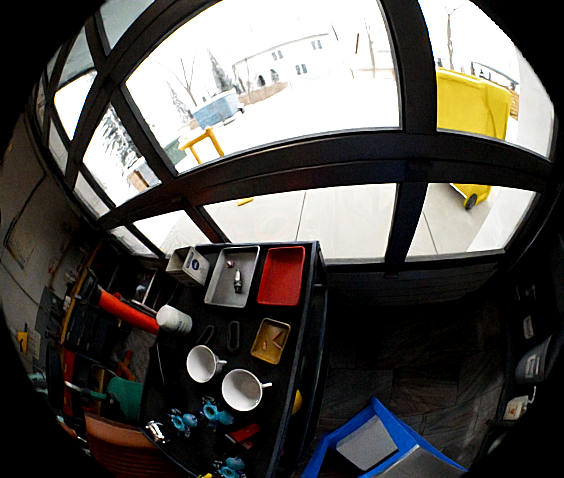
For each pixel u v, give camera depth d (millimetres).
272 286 479
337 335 1065
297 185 463
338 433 547
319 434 645
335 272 786
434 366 686
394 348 880
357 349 965
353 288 889
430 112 230
